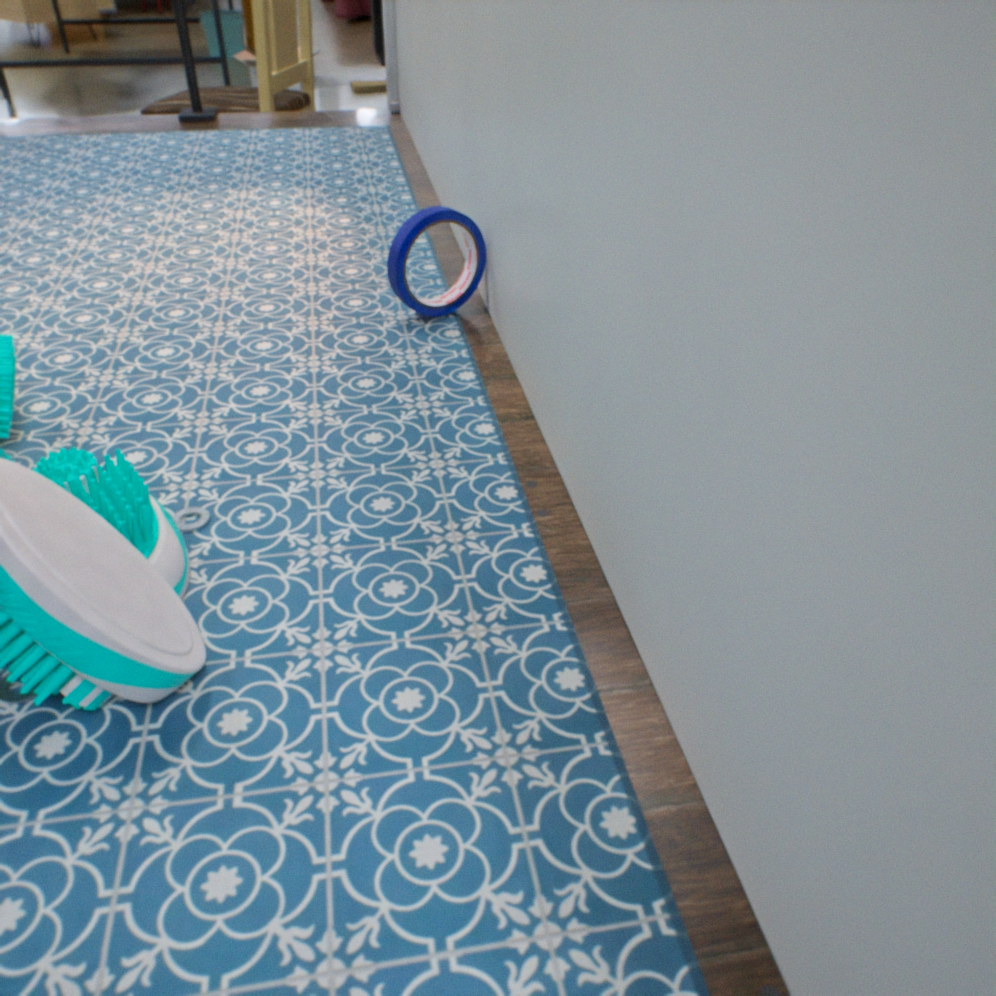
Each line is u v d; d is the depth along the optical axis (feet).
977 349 0.615
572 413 1.755
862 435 0.763
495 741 1.310
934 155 0.639
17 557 1.156
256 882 1.121
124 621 1.238
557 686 1.401
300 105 9.067
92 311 2.607
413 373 2.297
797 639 0.915
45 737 1.308
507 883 1.123
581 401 1.678
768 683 0.993
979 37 0.585
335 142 4.351
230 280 2.822
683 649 1.255
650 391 1.289
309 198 3.569
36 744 1.297
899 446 0.713
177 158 4.067
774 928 1.040
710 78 0.992
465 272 2.623
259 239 3.151
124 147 4.226
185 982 1.018
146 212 3.396
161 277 2.838
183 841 1.168
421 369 2.316
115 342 2.433
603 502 1.594
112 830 1.180
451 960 1.042
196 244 3.101
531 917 1.087
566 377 1.775
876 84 0.698
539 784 1.248
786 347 0.880
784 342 0.883
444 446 1.999
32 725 1.326
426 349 2.417
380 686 1.398
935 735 0.703
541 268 1.901
